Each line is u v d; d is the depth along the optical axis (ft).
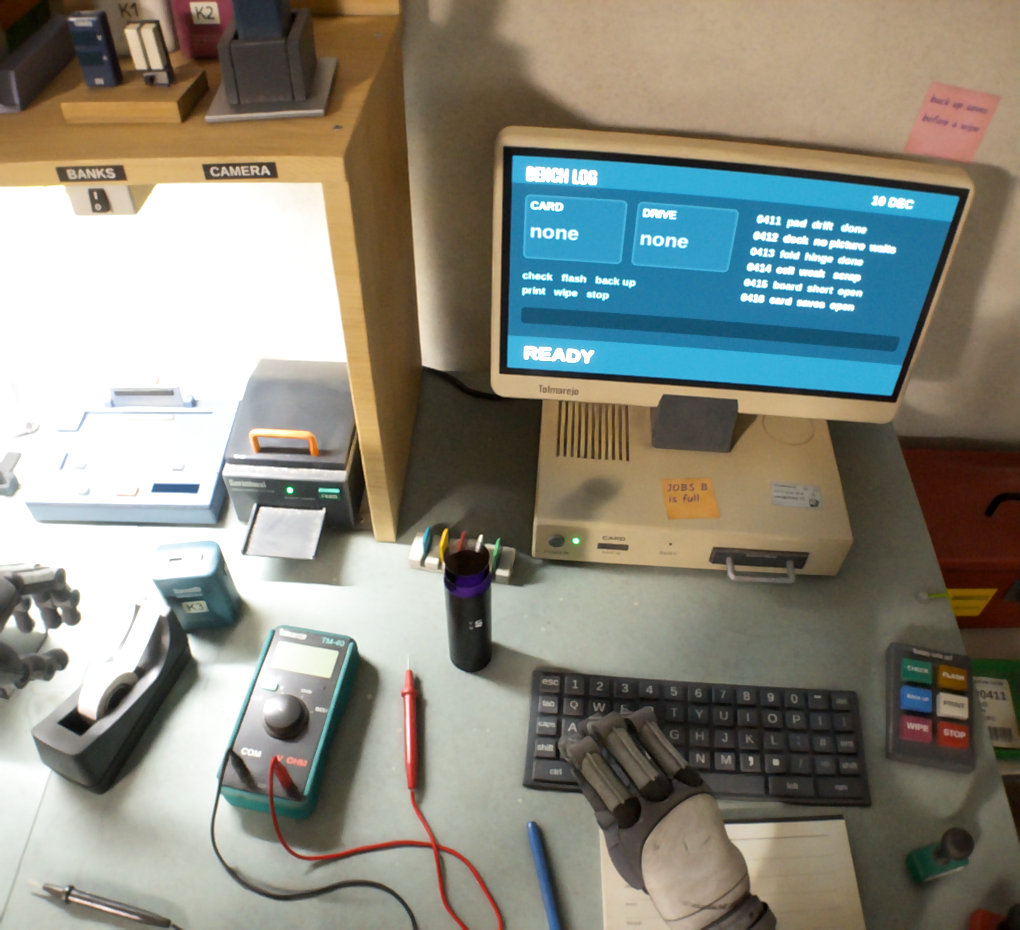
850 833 2.209
